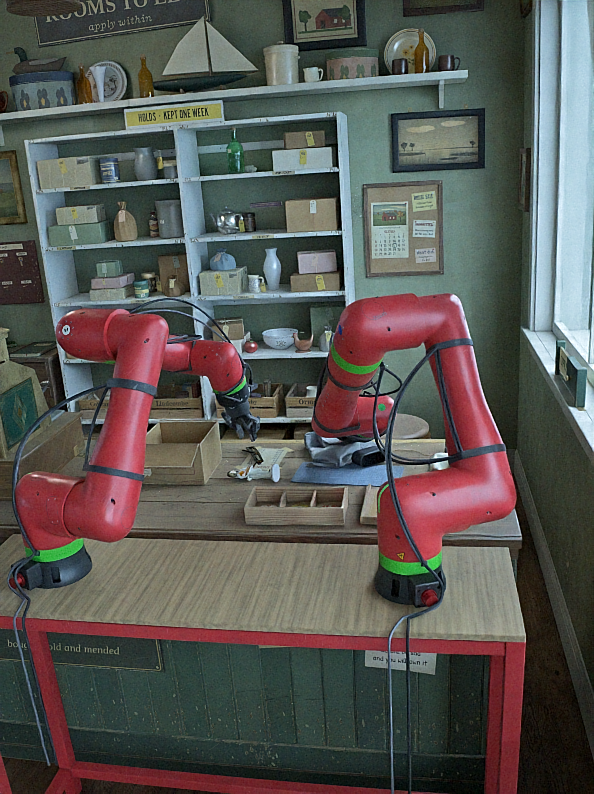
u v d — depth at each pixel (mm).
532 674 2589
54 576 1662
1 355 2081
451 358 1581
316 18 3630
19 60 3960
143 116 3610
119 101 3666
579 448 2485
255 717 2084
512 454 4211
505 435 4195
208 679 2069
